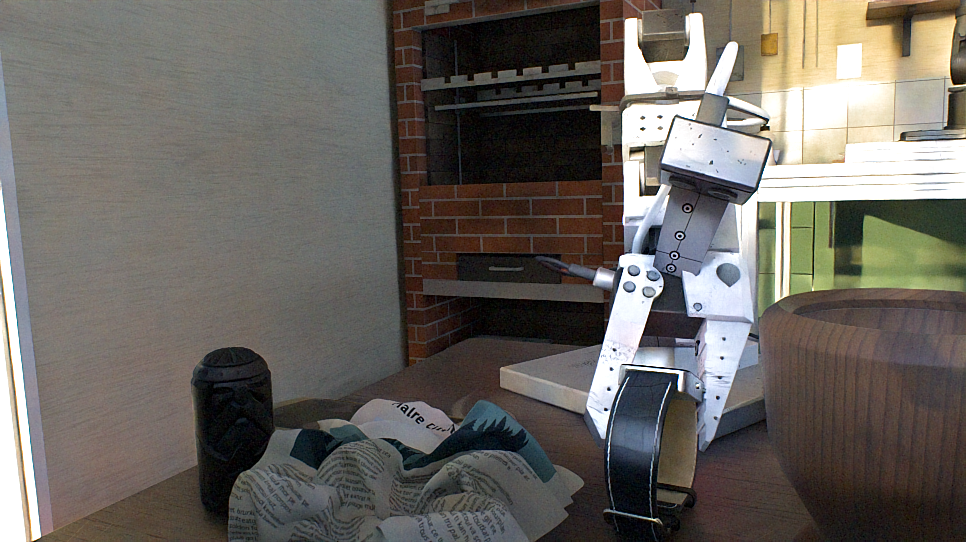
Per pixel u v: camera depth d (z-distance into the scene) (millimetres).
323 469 316
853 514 234
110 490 1759
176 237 1919
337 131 2528
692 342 379
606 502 350
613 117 2415
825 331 230
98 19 1703
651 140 416
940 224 2069
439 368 615
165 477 1904
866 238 2156
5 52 1514
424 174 2838
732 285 359
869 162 1113
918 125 2546
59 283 1631
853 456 225
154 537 330
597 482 374
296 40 2327
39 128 1582
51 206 1610
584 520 333
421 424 395
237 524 299
